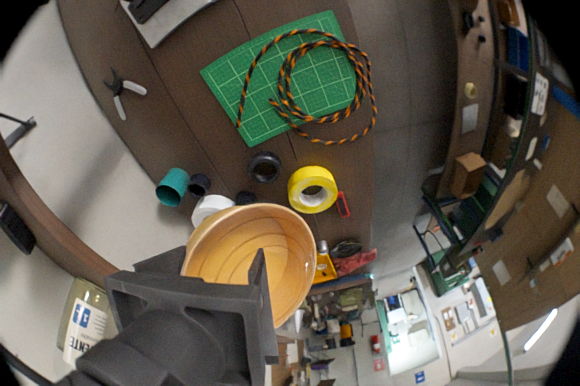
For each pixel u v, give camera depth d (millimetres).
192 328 71
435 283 2718
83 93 233
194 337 67
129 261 357
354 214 634
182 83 309
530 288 443
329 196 503
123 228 365
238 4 201
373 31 713
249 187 532
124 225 370
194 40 245
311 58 291
